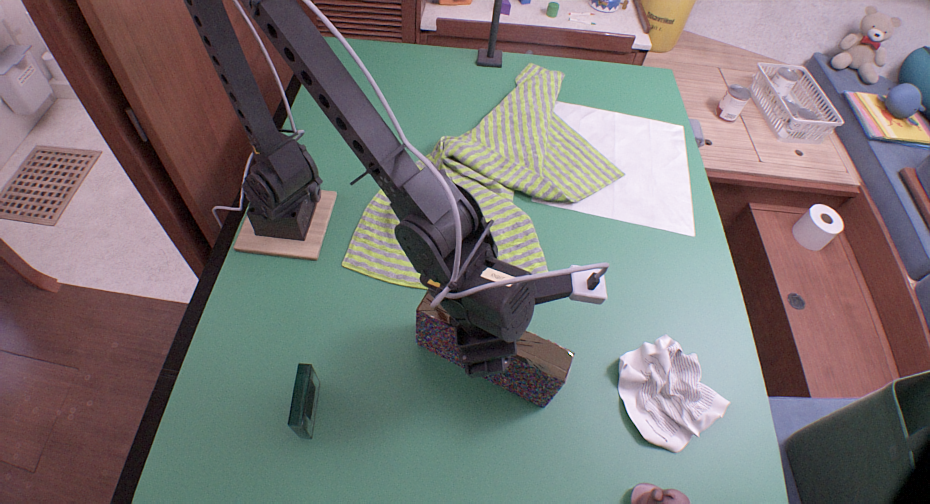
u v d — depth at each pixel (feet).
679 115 3.567
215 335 2.425
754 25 5.939
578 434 2.165
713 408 2.182
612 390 2.295
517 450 2.121
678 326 2.507
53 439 4.567
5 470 4.300
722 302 2.597
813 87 5.155
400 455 2.100
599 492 2.007
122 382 5.008
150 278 5.815
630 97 3.680
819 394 3.724
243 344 2.401
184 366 2.316
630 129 3.450
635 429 2.177
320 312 2.523
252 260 2.709
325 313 2.520
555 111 3.551
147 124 2.889
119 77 2.606
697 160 3.278
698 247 2.826
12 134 7.032
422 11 5.224
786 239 4.737
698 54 5.954
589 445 2.134
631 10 5.443
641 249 2.811
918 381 2.185
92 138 7.311
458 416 2.212
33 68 6.830
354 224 2.879
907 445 1.818
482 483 2.032
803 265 4.540
